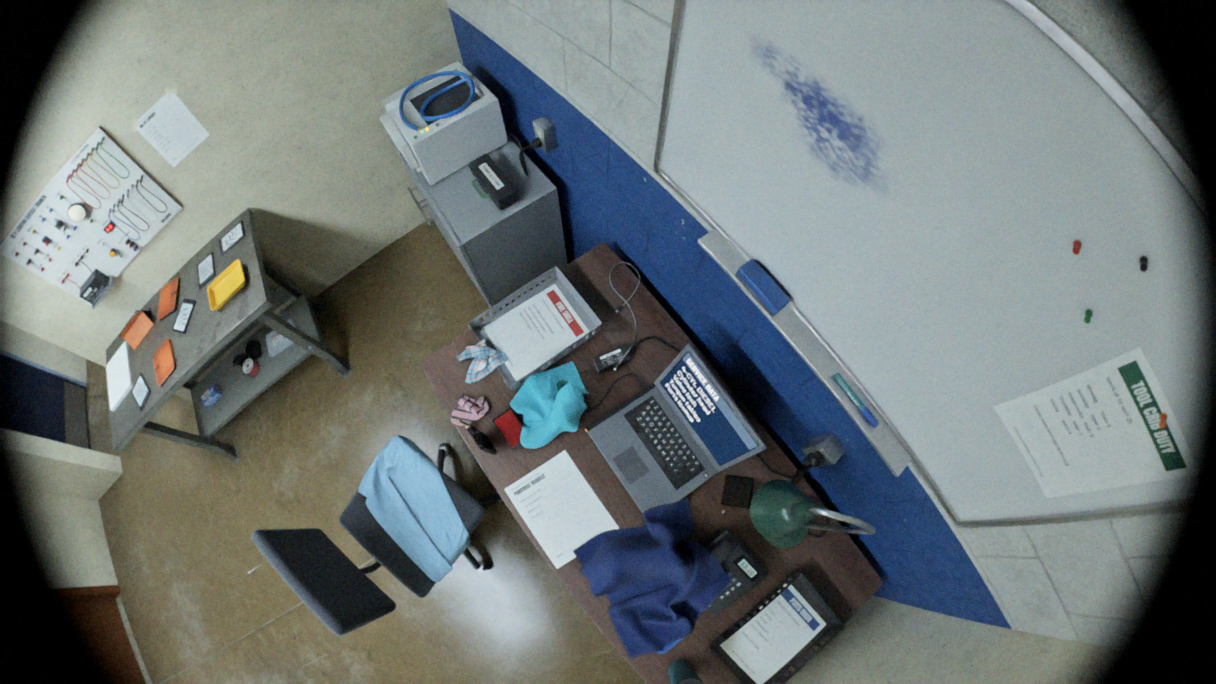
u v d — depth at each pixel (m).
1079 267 0.282
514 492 1.181
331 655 1.493
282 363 1.844
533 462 1.216
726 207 0.851
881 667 0.864
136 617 1.333
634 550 1.018
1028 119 0.265
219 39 0.895
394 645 1.554
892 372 0.676
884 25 0.348
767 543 1.118
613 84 0.924
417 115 1.435
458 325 2.186
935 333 0.544
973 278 0.436
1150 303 0.205
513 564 1.745
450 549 1.352
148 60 0.727
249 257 1.394
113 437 1.065
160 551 1.565
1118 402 0.271
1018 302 0.383
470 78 1.415
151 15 0.630
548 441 1.199
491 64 1.470
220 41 0.904
